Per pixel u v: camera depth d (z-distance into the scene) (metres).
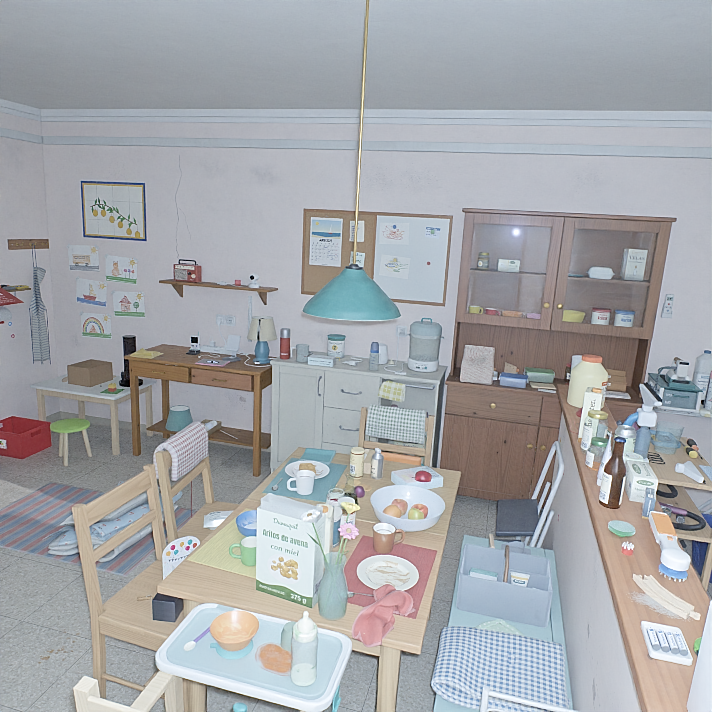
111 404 4.362
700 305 3.641
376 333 4.237
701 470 2.375
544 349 3.936
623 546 1.378
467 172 3.840
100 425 5.055
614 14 2.002
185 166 4.356
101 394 4.365
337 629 1.582
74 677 2.306
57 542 3.107
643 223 3.371
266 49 2.641
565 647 1.968
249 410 4.649
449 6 2.015
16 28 2.514
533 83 2.980
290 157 4.131
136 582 2.191
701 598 1.215
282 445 4.155
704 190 3.505
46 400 4.985
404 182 3.960
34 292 4.643
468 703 1.654
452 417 3.784
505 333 3.982
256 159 4.200
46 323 4.891
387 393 3.763
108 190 4.565
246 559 1.828
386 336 4.222
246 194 4.276
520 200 3.790
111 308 4.790
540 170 3.721
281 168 4.165
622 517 1.554
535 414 3.638
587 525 1.854
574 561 2.024
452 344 4.107
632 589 1.235
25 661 2.373
